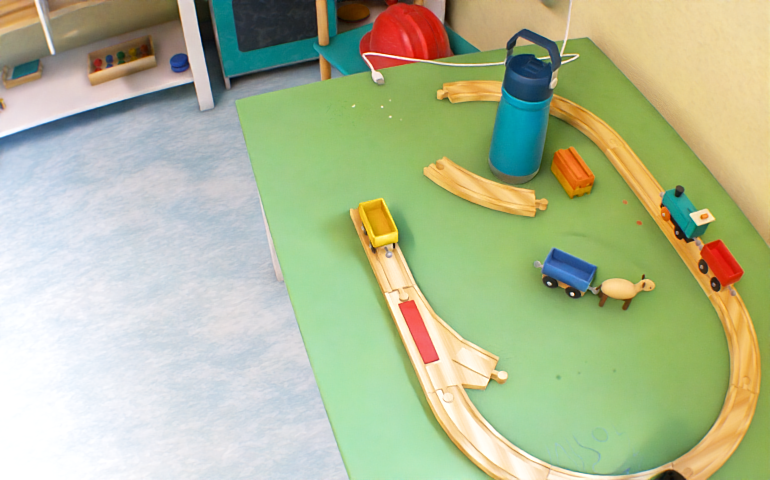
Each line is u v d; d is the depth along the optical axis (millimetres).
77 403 1179
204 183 1572
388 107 1044
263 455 1135
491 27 1649
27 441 1113
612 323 787
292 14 1683
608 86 1101
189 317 1323
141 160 1627
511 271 837
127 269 1399
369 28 1486
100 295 1351
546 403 717
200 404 1196
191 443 1142
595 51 1173
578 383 733
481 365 736
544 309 800
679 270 840
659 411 707
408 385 732
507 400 720
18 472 1068
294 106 1045
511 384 734
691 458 657
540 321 789
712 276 808
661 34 1011
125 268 1400
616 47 1152
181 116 1740
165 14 1870
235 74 1766
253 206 1524
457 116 1033
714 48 894
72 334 1283
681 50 974
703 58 927
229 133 1691
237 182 1574
